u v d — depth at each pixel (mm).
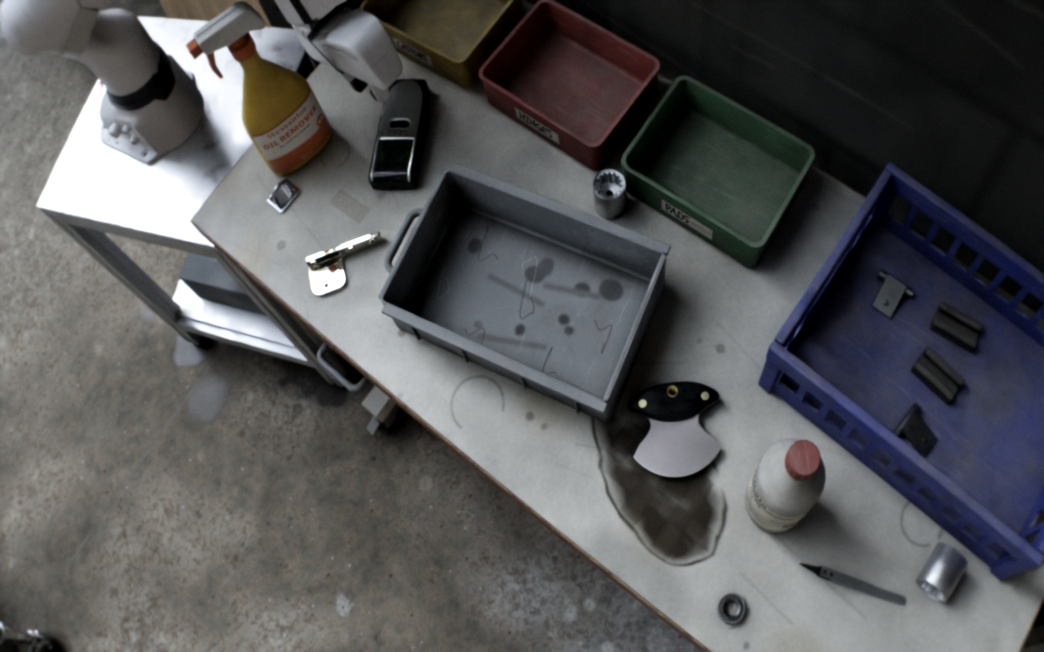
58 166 1458
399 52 1223
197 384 1973
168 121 1378
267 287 1118
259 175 1187
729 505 924
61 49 1158
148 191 1395
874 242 1000
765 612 876
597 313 1028
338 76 1230
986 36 742
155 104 1340
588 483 959
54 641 1757
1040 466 870
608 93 1139
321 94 1223
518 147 1134
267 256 1135
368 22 956
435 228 1074
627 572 916
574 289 1043
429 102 1184
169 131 1392
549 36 1190
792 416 948
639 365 999
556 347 1020
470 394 1019
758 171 1062
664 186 1074
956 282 965
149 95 1315
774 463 793
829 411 937
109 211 1395
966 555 858
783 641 862
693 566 907
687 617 888
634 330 936
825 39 913
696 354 993
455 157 1144
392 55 975
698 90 1062
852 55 901
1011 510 860
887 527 885
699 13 1034
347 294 1094
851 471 914
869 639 847
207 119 1430
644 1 1092
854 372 948
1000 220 919
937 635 834
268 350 1819
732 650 868
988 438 893
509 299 1052
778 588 883
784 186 1048
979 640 823
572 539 939
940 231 1018
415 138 1132
